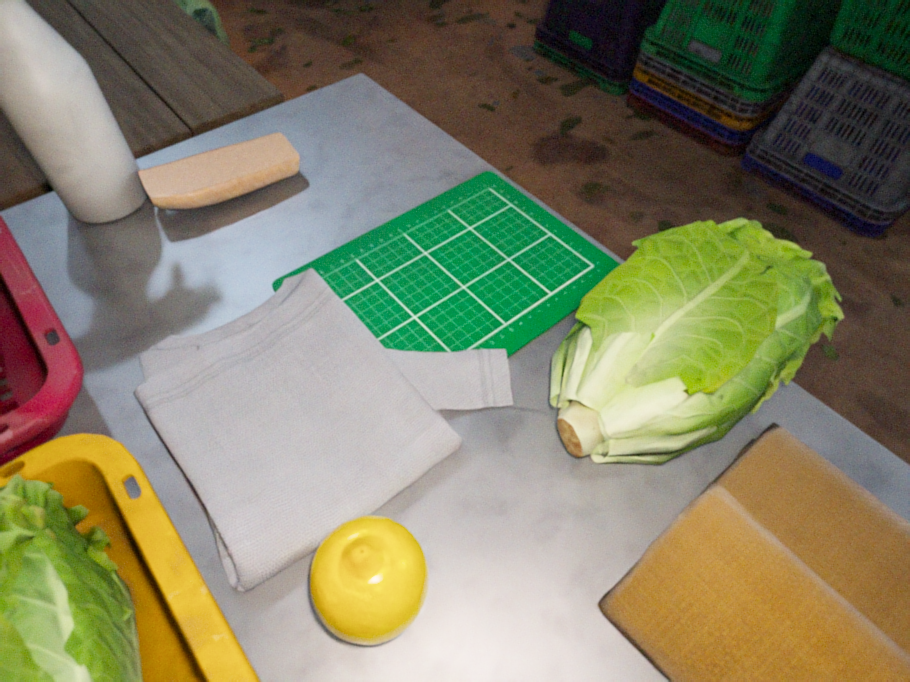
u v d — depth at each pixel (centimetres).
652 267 35.7
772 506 35.5
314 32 235.5
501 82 214.6
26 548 24.9
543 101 207.4
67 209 50.8
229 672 25.4
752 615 27.7
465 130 195.2
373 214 52.6
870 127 155.9
